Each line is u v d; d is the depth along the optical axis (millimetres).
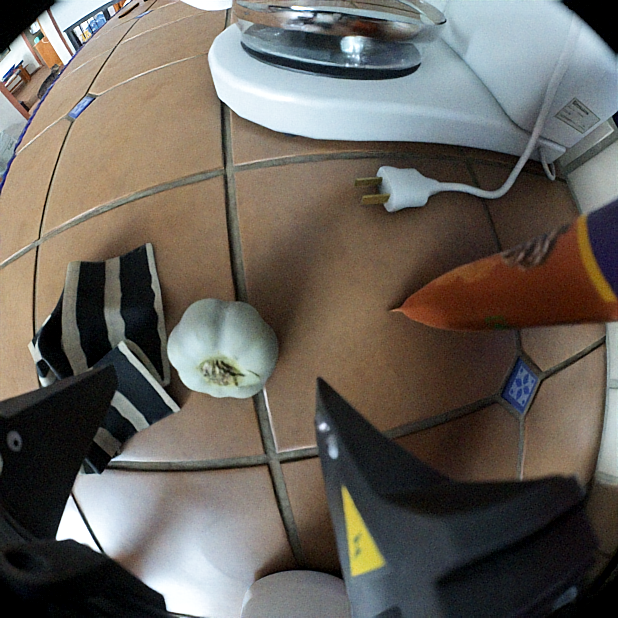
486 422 146
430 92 122
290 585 108
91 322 116
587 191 147
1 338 128
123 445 132
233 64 117
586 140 118
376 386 144
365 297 148
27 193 141
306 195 152
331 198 152
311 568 131
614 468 115
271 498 136
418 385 146
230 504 134
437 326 107
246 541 131
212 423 138
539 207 165
